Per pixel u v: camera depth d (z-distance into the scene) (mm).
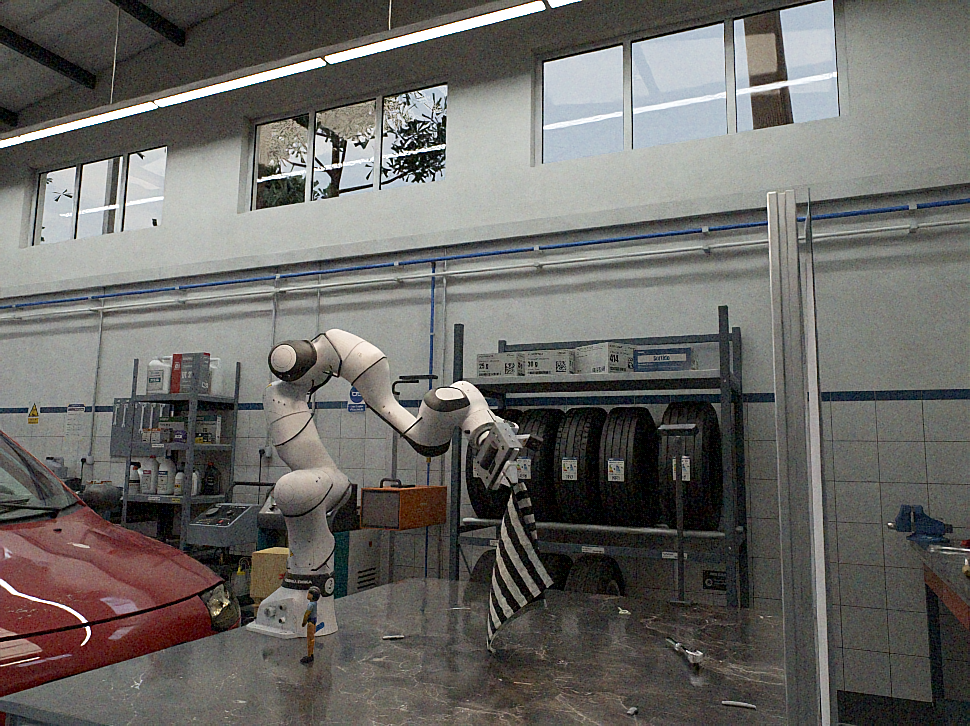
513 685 1368
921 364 3532
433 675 1422
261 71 4751
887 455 3543
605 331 4216
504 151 4645
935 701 3230
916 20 3736
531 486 3615
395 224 4925
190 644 1621
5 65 6240
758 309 3879
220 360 5261
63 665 2097
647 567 3949
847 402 3646
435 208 4808
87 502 3503
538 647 1641
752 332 3877
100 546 2788
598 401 4180
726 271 3973
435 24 4217
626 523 3521
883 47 3785
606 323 4219
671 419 3436
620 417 3584
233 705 1238
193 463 5141
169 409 5560
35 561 2458
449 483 4510
